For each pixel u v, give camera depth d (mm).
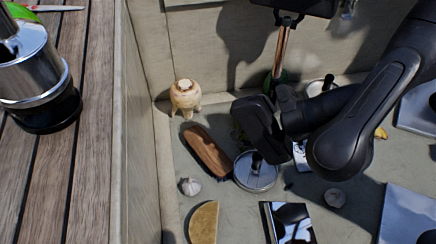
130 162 500
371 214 808
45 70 387
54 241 357
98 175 409
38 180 405
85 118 468
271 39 949
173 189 855
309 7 711
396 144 942
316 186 857
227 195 841
